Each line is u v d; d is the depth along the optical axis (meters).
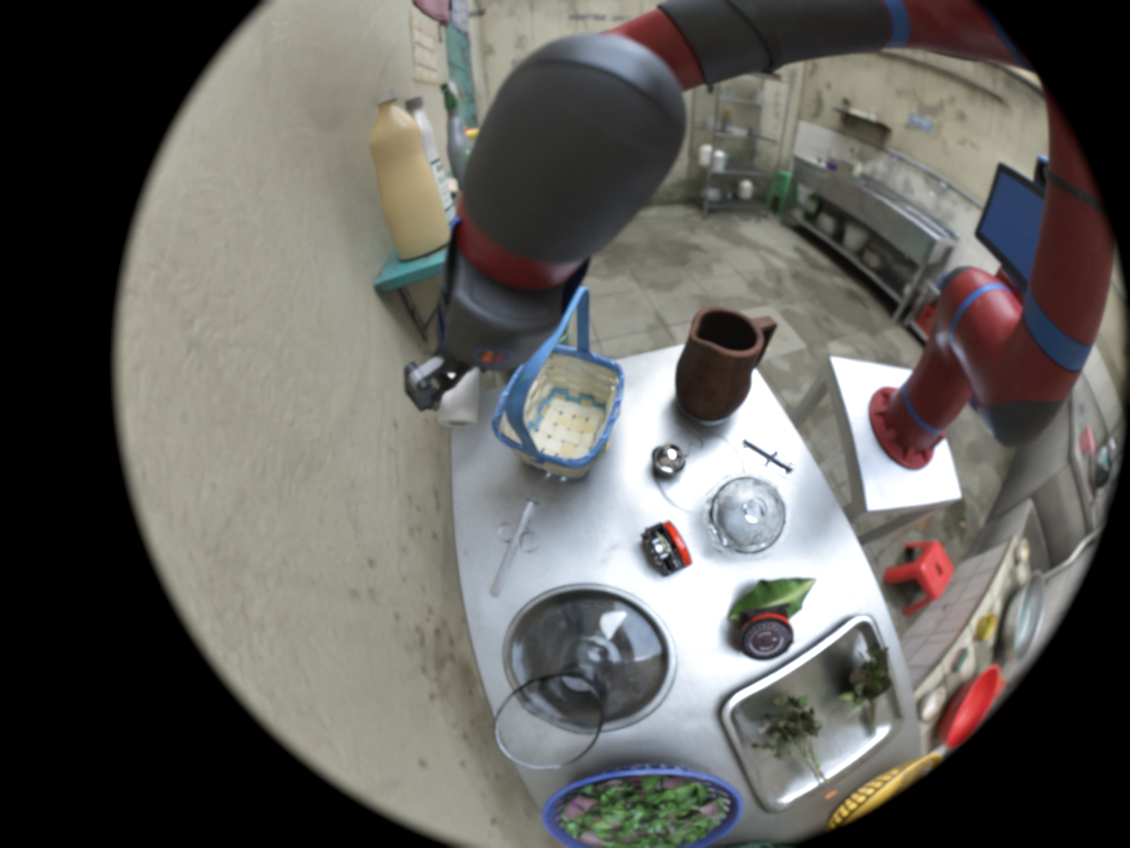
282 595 0.079
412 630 0.207
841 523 0.381
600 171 0.104
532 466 0.470
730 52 0.140
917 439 0.401
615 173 0.107
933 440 0.391
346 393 0.255
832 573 0.330
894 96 1.301
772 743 0.147
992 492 0.864
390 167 0.275
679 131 0.105
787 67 2.037
